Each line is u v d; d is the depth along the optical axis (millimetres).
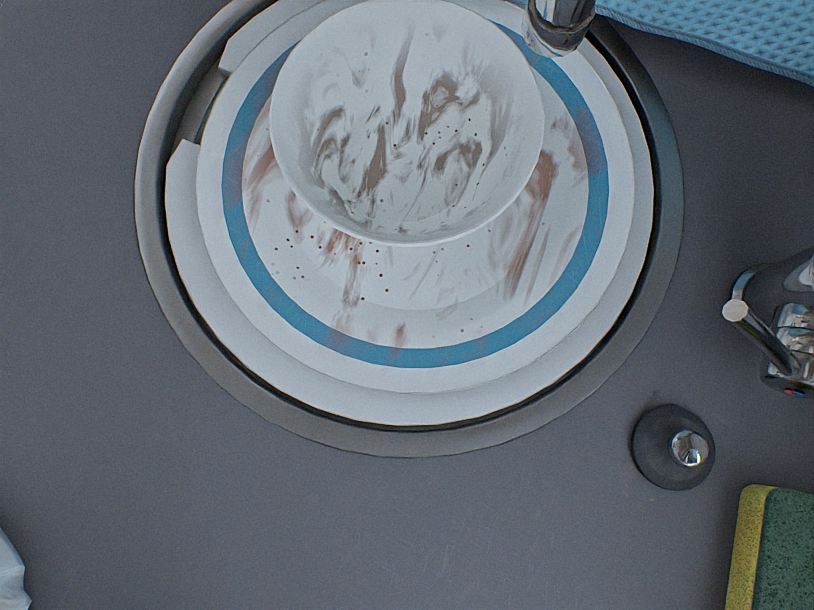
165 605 331
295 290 354
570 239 361
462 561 337
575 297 350
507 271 366
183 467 346
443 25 346
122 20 405
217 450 348
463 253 368
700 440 325
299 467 347
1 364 358
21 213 377
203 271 369
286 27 383
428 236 325
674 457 326
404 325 353
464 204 358
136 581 334
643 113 394
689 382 358
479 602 333
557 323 346
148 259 369
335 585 334
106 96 394
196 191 359
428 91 378
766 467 348
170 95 392
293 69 333
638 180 383
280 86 327
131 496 343
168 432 350
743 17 335
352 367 340
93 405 353
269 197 370
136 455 348
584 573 336
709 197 382
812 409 355
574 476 346
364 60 361
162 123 388
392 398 354
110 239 374
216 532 339
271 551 337
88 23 405
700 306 367
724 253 374
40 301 366
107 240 374
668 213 377
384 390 335
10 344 360
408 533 340
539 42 211
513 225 372
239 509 342
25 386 355
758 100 396
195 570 335
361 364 341
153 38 403
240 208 362
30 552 337
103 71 397
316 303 353
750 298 352
